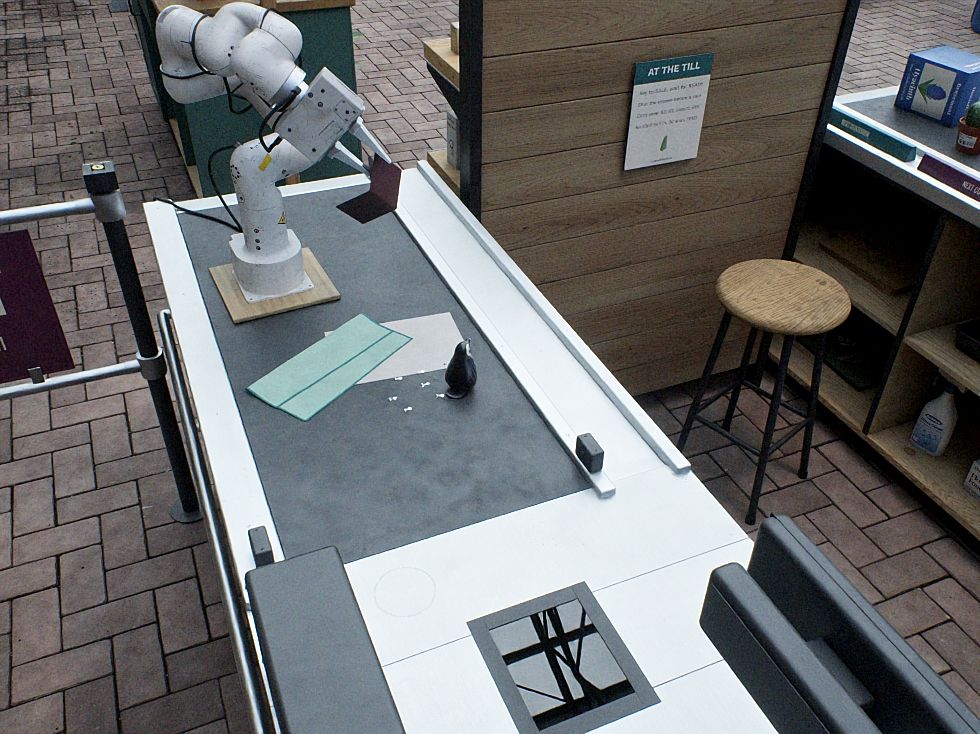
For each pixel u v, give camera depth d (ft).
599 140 6.937
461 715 3.327
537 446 4.527
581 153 6.938
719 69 7.019
